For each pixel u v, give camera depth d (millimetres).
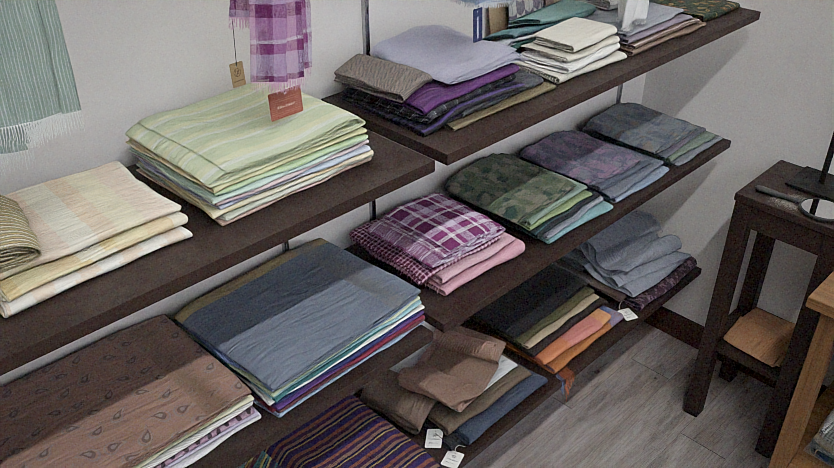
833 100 2130
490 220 1743
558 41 1662
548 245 1807
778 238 2057
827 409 2187
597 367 2692
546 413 2510
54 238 1061
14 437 1204
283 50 1132
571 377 2110
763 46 2211
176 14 1299
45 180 1249
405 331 1532
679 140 2199
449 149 1381
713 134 2261
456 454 1866
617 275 2345
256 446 1301
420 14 1699
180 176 1194
